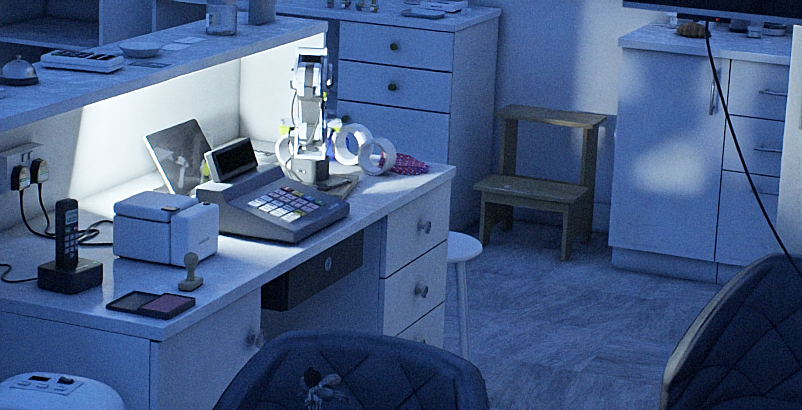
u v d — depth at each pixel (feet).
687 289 20.981
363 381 10.395
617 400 17.319
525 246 22.440
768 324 12.310
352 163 15.735
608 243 21.437
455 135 22.217
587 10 22.792
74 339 11.569
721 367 12.361
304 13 22.393
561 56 23.037
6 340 11.776
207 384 12.043
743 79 20.453
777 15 10.219
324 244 13.461
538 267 21.571
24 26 24.705
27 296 11.771
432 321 15.962
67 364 11.627
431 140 22.071
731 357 12.345
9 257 12.599
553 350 18.654
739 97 20.509
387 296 14.883
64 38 23.906
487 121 23.268
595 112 23.003
